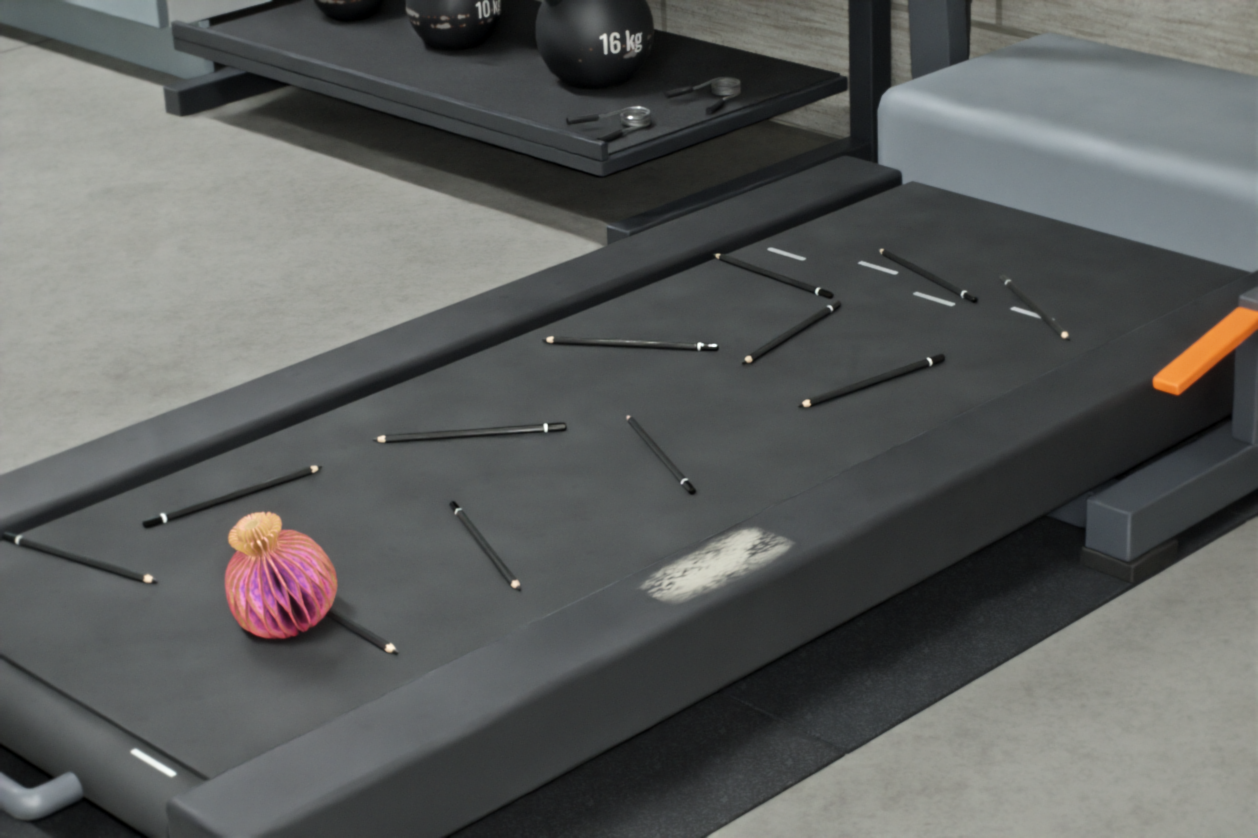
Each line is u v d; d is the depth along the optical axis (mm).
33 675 2088
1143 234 2852
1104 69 3090
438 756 1945
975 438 2375
